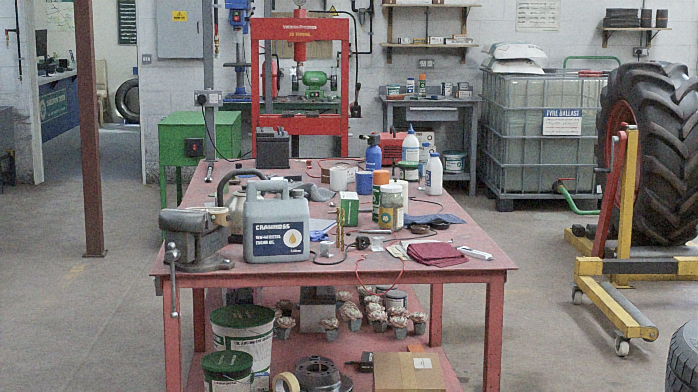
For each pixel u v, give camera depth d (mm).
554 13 8784
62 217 7578
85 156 6270
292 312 4657
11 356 4591
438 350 4157
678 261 5368
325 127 6514
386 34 8772
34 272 6025
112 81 13557
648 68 6110
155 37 8702
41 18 13339
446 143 9005
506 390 4223
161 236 6980
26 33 8652
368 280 3006
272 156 4781
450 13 8754
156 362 4526
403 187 3684
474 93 8916
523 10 8768
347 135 6583
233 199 3322
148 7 8644
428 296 5581
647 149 5803
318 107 8296
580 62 8892
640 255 6073
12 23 8629
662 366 4517
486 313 3095
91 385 4248
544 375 4398
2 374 4367
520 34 8817
